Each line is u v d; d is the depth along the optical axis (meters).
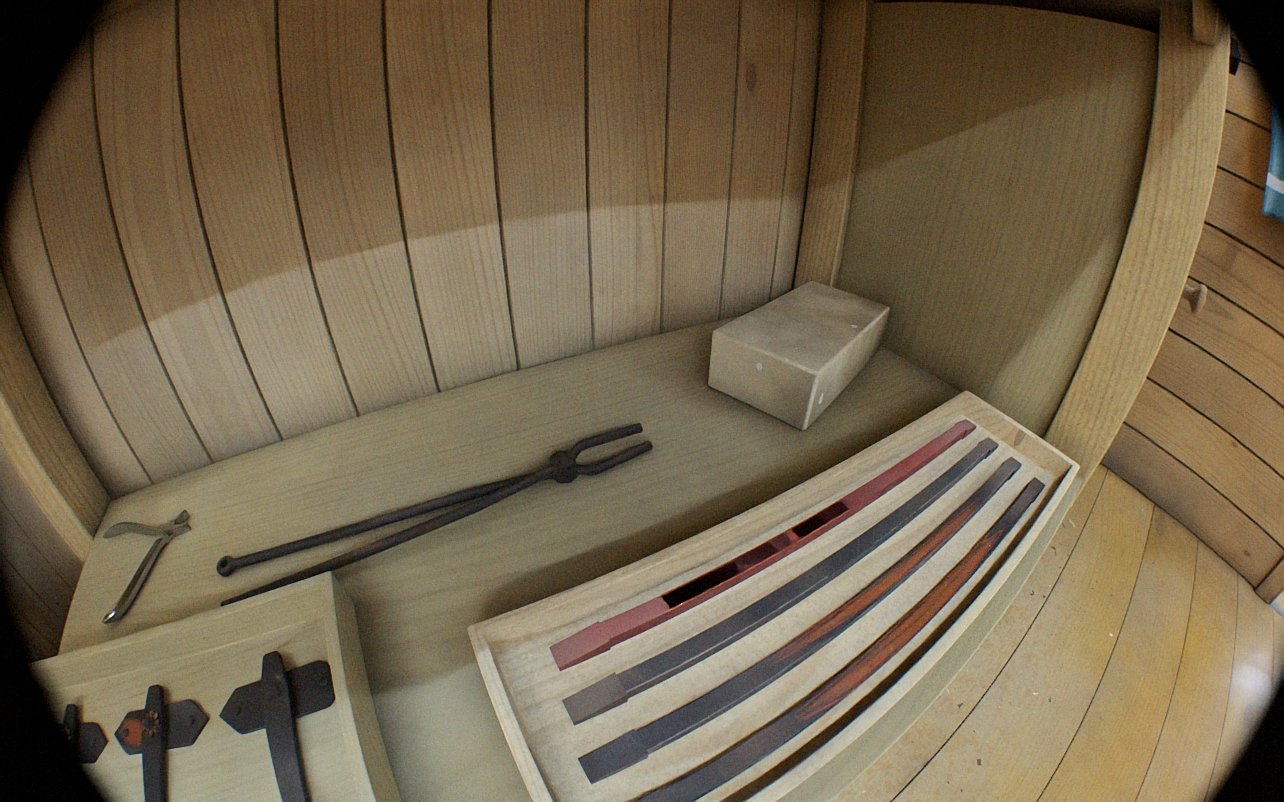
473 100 0.335
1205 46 0.110
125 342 0.237
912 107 0.409
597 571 0.282
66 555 0.229
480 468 0.358
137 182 0.191
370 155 0.313
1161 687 0.304
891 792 0.314
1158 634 0.373
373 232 0.349
